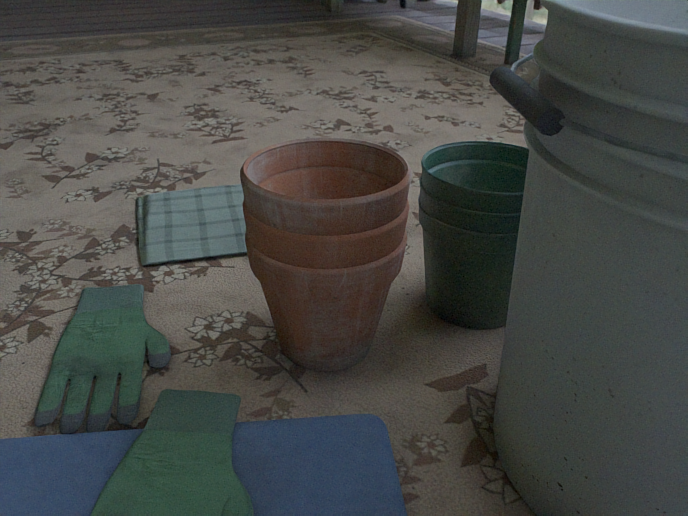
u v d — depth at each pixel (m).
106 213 0.891
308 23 2.244
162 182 0.991
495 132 1.231
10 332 0.650
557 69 0.345
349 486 0.444
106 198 0.935
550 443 0.426
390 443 0.495
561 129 0.322
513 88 0.358
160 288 0.726
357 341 0.586
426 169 0.611
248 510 0.419
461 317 0.660
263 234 0.517
